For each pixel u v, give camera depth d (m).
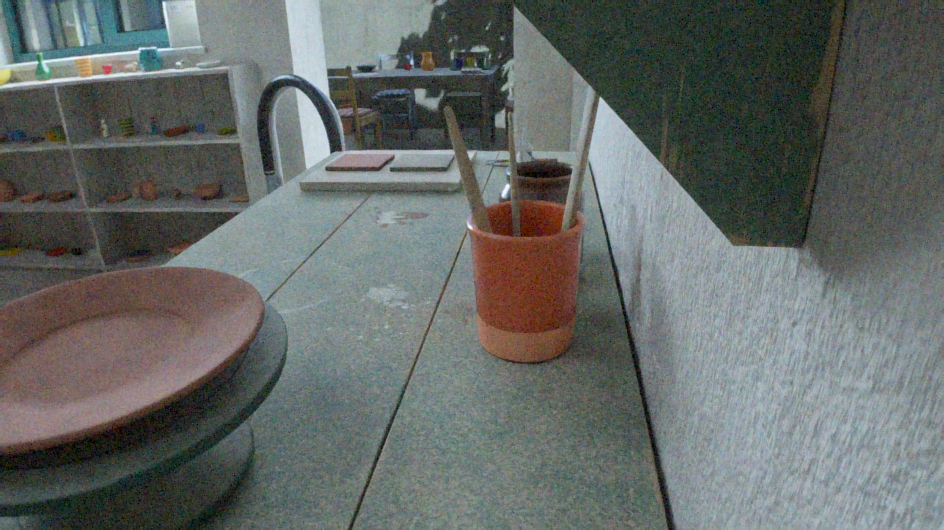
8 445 0.244
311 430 0.429
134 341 0.362
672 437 0.367
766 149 0.172
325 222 0.872
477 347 0.535
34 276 2.901
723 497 0.255
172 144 2.468
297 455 0.403
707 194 0.180
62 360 0.340
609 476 0.379
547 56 2.372
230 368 0.348
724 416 0.261
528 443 0.412
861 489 0.140
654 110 0.171
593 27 0.163
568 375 0.490
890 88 0.132
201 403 0.314
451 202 0.949
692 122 0.171
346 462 0.397
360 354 0.527
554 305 0.485
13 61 2.859
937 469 0.110
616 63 0.167
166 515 0.334
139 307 0.403
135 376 0.325
